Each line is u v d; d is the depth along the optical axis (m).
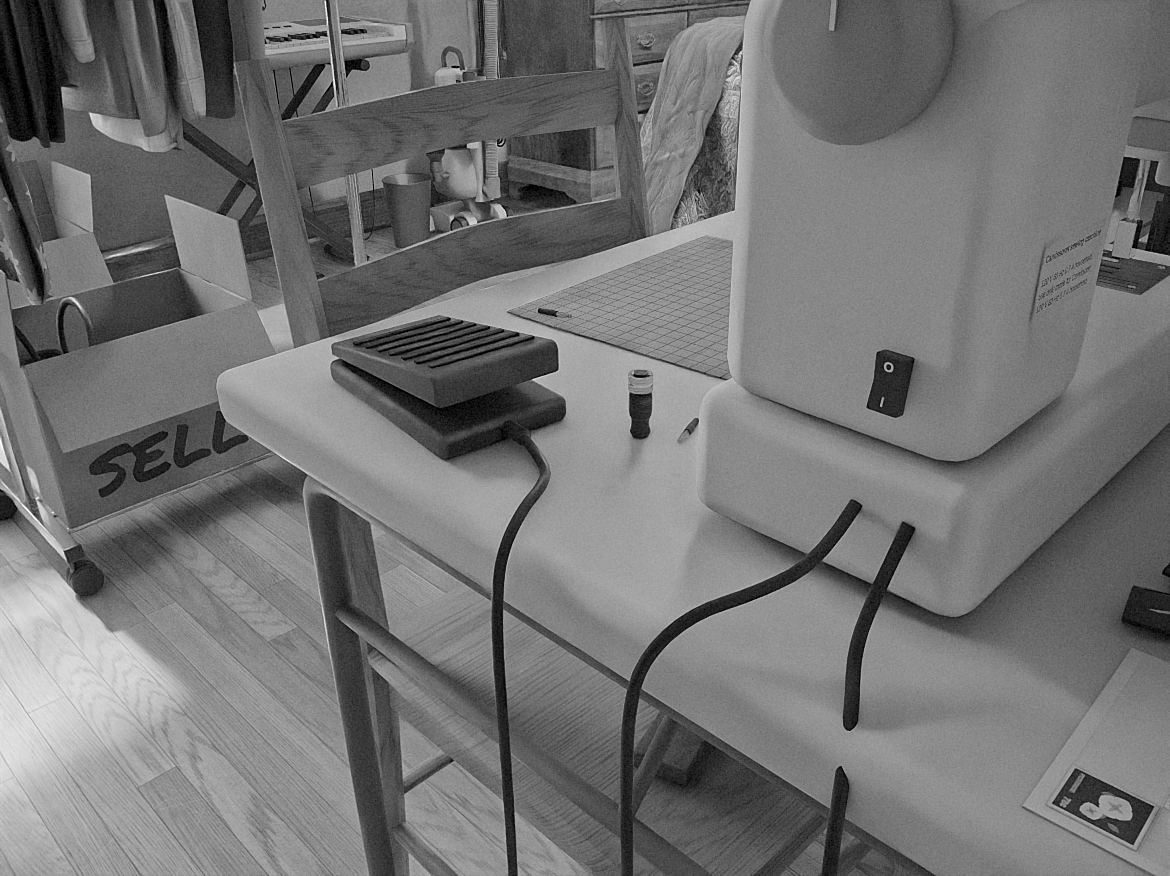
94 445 1.708
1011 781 0.354
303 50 2.816
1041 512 0.440
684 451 0.579
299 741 1.416
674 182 2.589
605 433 0.601
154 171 3.152
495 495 0.539
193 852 1.246
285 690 1.512
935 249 0.365
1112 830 0.331
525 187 4.236
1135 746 0.365
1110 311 0.559
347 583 0.772
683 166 2.582
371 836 0.890
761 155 0.405
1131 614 0.421
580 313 0.779
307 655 1.584
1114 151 0.387
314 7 3.347
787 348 0.429
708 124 2.553
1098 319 0.548
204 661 1.574
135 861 1.234
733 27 2.551
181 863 1.231
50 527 1.726
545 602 0.485
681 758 0.746
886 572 0.413
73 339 1.924
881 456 0.420
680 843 0.699
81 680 1.537
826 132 0.355
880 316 0.391
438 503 0.537
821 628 0.433
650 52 3.792
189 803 1.317
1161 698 0.388
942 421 0.388
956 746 0.370
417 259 0.855
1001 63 0.327
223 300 1.922
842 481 0.432
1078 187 0.372
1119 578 0.461
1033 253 0.361
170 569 1.802
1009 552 0.425
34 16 1.398
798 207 0.401
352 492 0.597
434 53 3.735
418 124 0.836
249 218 2.979
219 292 1.923
